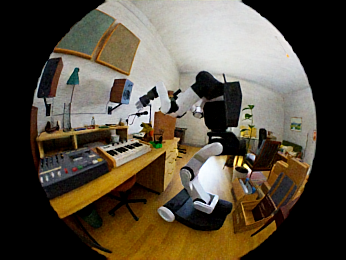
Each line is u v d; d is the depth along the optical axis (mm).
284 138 1834
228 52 1486
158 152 727
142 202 834
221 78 2903
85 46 264
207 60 2166
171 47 1780
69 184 117
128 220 513
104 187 241
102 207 530
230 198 874
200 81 407
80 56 298
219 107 488
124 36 628
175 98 837
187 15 645
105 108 844
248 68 1761
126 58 853
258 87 2354
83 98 542
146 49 1217
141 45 1062
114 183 289
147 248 227
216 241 273
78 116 524
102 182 263
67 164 175
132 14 453
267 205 298
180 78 3435
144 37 1028
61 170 120
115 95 779
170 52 2005
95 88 651
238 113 434
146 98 661
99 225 263
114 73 829
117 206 576
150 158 600
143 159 569
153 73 1650
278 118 2071
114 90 773
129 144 673
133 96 1273
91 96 630
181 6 413
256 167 1144
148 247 242
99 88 700
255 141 2655
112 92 777
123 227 400
